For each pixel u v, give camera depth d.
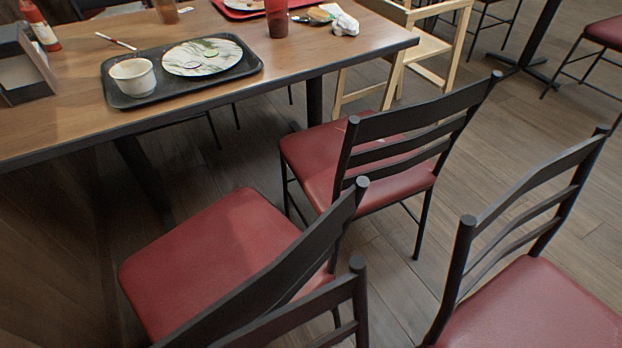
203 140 1.843
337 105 1.845
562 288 0.723
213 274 0.756
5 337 0.613
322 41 1.031
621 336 0.653
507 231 0.552
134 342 1.104
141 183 1.277
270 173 1.653
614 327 0.665
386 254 1.324
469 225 0.417
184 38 1.061
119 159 1.742
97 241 1.263
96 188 1.525
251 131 1.894
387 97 1.450
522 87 2.182
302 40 1.038
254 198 0.921
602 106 2.018
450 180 1.603
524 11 3.117
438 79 1.683
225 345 0.333
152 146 1.813
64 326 0.813
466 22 1.395
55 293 0.836
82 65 0.942
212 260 0.782
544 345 0.642
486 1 2.133
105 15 1.894
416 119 0.649
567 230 1.392
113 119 0.757
